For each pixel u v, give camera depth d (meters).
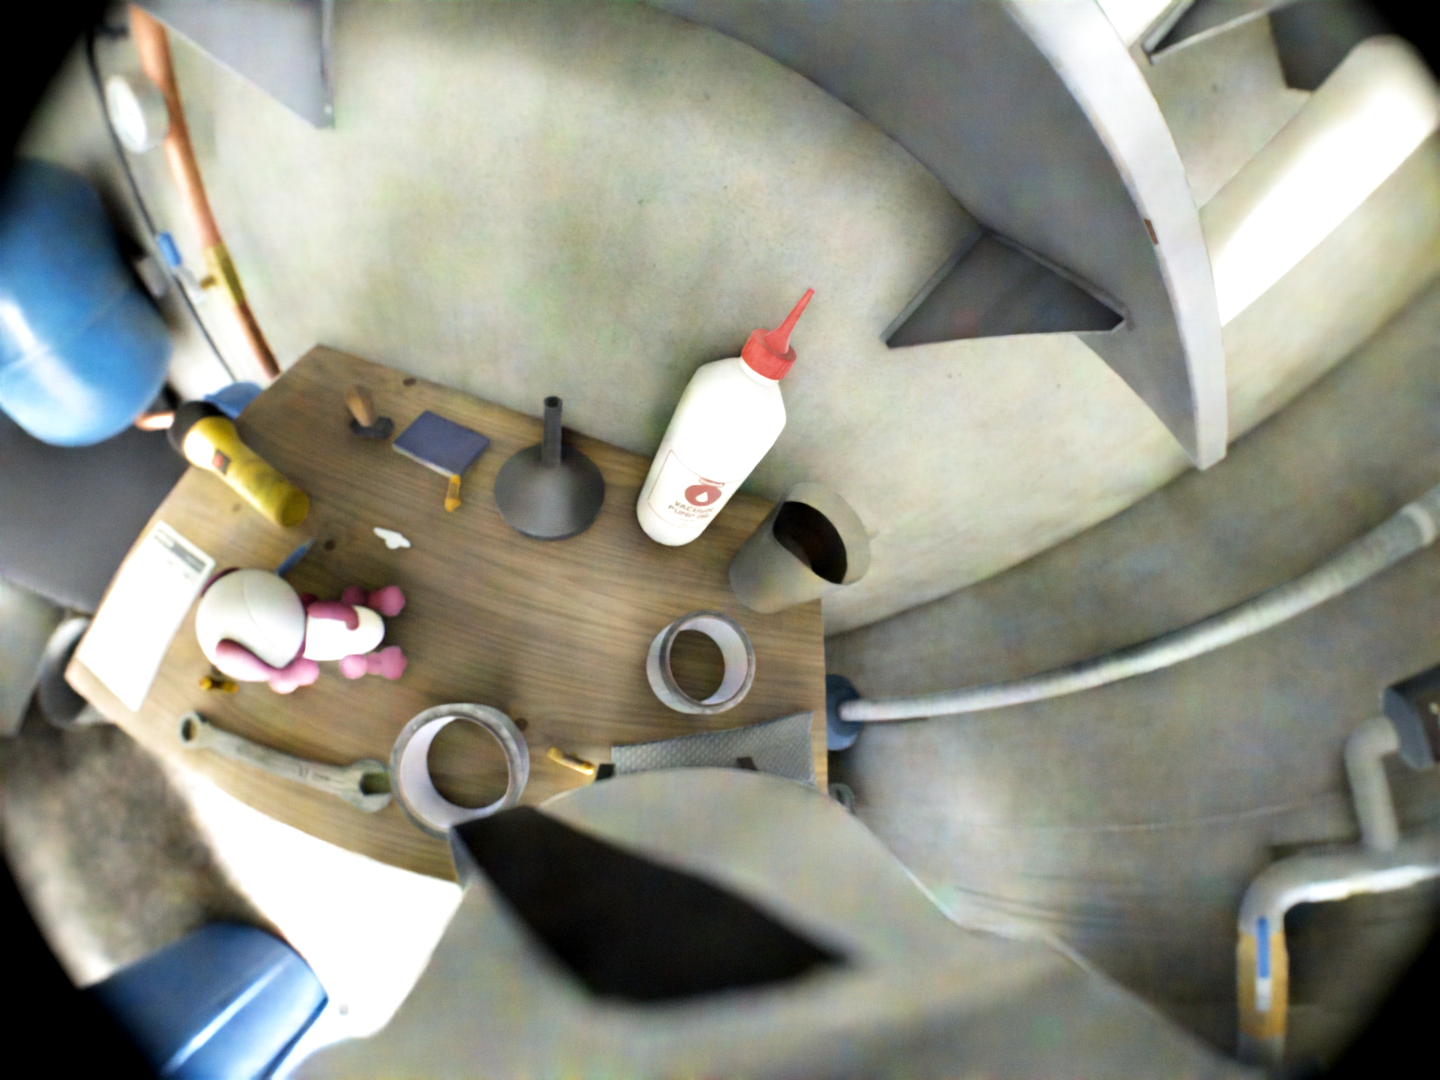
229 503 0.139
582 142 0.155
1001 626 0.619
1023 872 0.348
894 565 0.652
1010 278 0.160
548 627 0.272
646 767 0.245
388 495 0.243
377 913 0.119
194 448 0.105
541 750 0.217
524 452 0.319
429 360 0.297
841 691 0.742
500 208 0.185
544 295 0.252
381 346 0.271
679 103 0.140
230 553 0.129
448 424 0.297
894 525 0.531
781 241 0.218
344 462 0.227
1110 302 0.097
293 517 0.170
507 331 0.278
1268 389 0.182
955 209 0.178
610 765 0.070
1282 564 0.176
